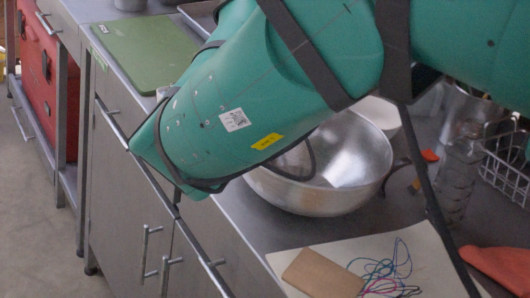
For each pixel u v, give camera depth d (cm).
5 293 184.4
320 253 94.5
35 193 225.3
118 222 159.1
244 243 95.8
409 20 34.7
